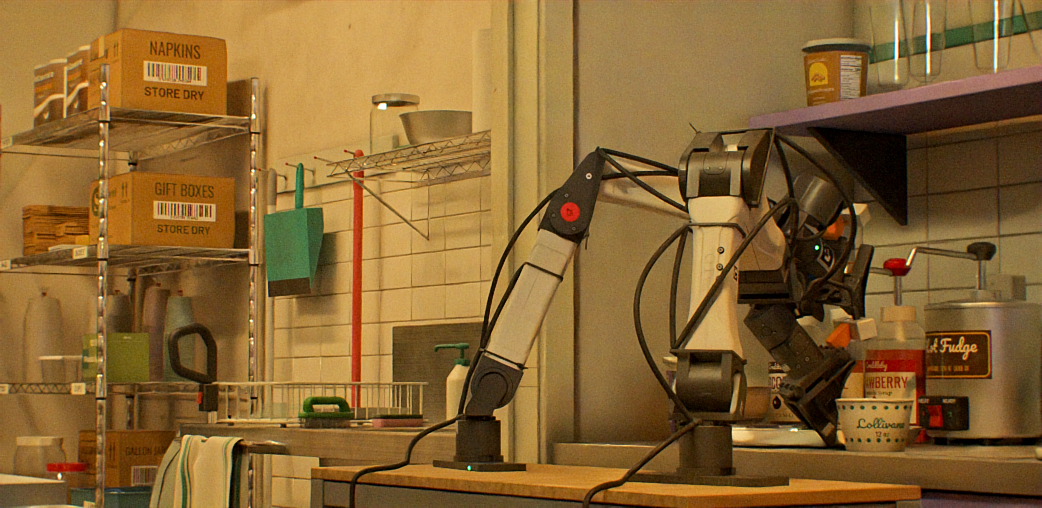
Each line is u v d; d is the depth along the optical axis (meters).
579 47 3.053
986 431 2.758
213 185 5.284
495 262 3.084
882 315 2.944
